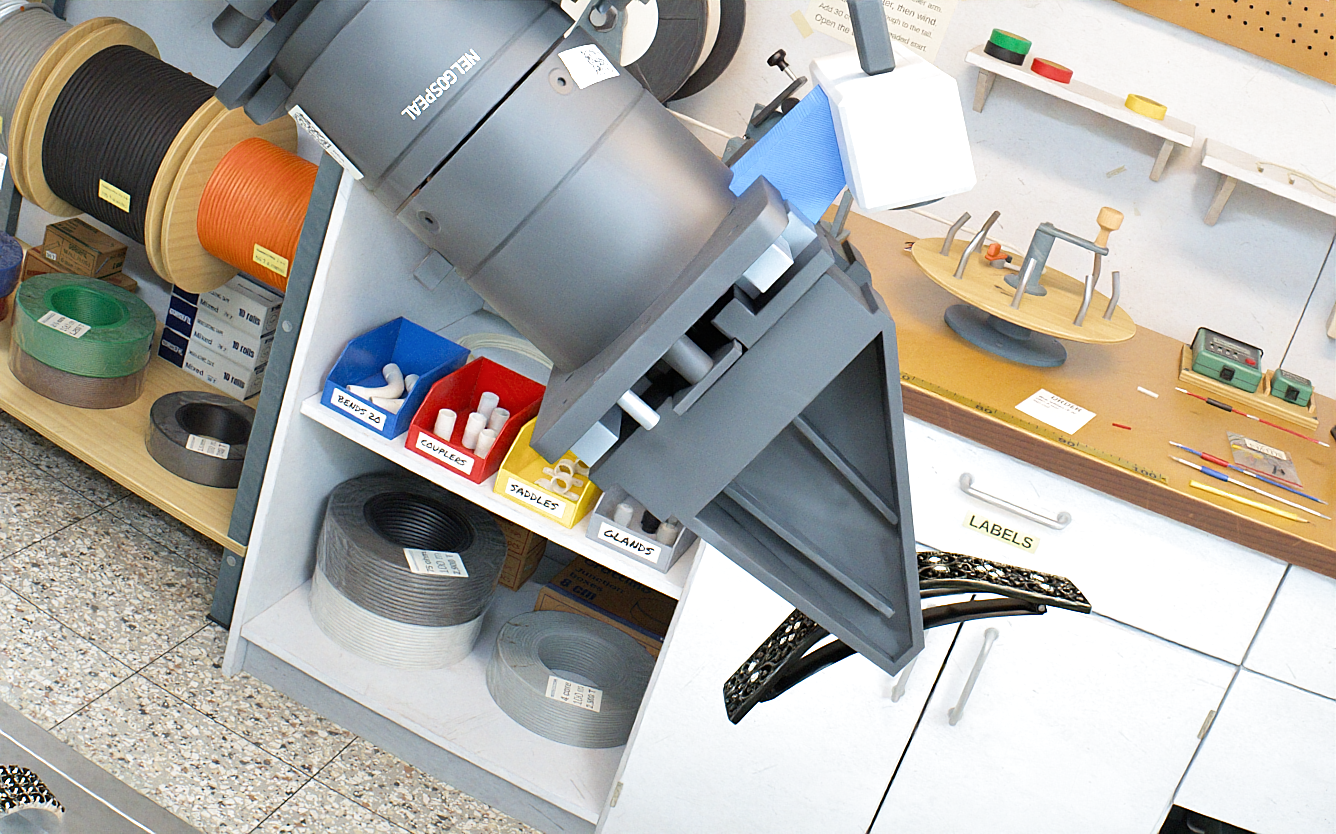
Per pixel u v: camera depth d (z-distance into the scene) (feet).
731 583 6.004
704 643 6.043
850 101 1.074
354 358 6.734
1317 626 5.545
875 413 1.189
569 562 8.282
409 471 8.062
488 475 6.487
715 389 1.100
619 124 1.136
